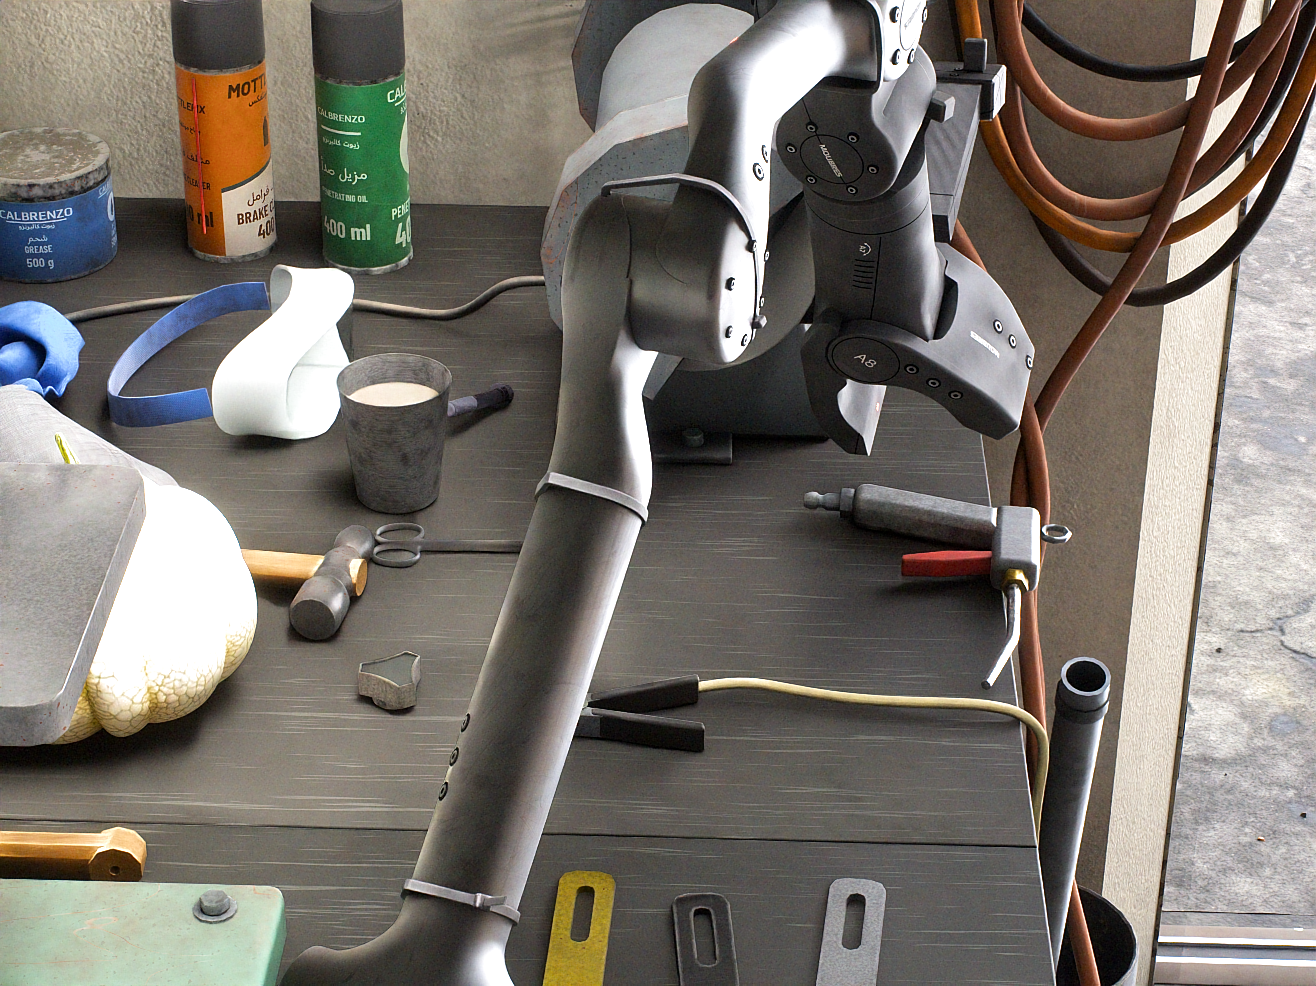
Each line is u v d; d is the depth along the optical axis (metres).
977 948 1.409
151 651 1.501
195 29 1.995
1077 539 2.337
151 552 1.516
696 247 1.227
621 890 1.447
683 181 1.237
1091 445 2.294
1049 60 2.137
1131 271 2.048
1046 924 1.426
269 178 2.073
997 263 2.219
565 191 1.668
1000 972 1.393
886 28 1.378
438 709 1.585
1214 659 3.350
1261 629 3.403
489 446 1.845
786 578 1.707
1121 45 2.129
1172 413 2.325
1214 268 2.156
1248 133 2.121
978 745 1.559
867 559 1.727
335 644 1.642
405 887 1.168
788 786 1.525
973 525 1.726
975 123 1.599
